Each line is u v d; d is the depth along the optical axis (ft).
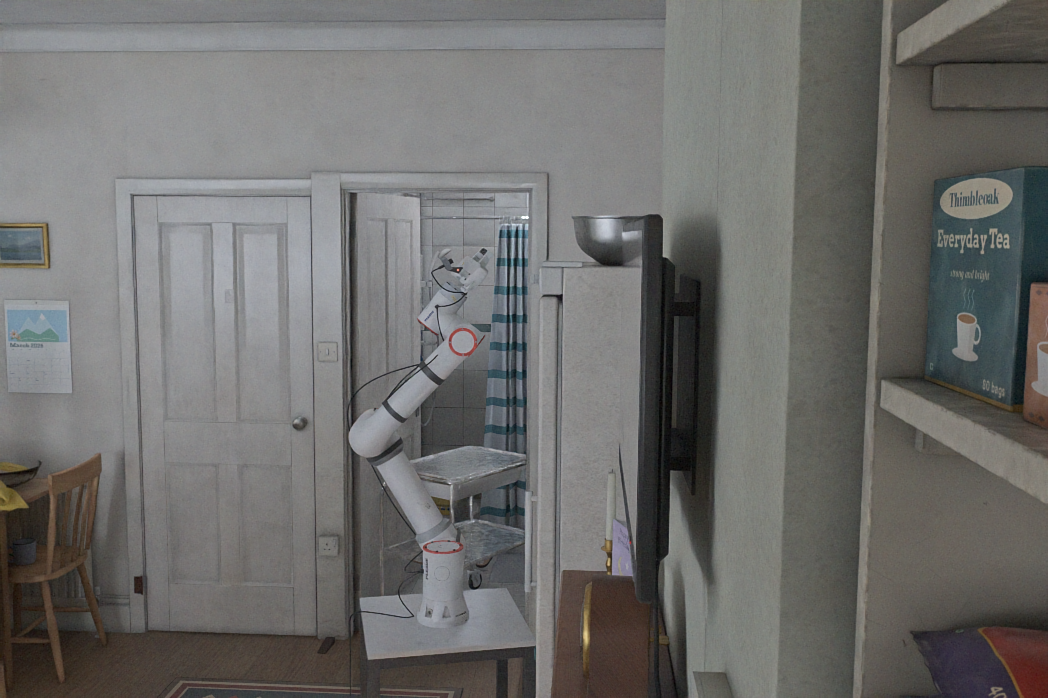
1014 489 2.323
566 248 13.918
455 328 9.096
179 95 14.071
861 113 2.408
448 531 9.591
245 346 14.405
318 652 14.231
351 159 13.997
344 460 14.456
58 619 14.961
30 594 14.669
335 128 13.967
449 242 20.931
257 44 13.884
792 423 2.497
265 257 14.247
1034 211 1.817
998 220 1.913
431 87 13.817
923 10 2.227
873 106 2.404
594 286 7.534
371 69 13.848
